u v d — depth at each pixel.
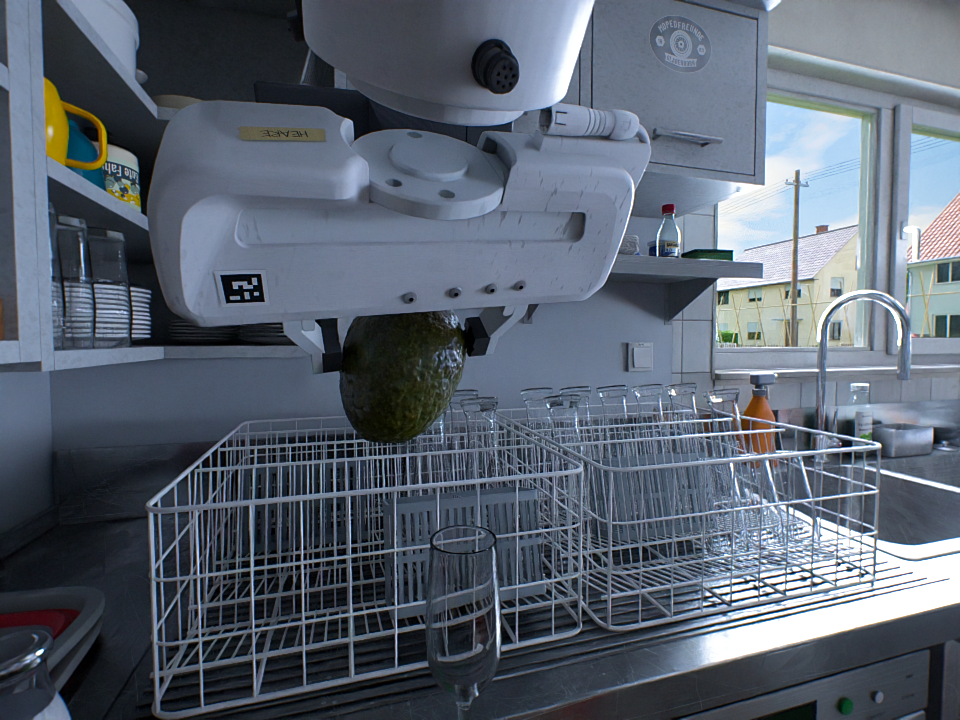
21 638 0.305
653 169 0.931
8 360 0.378
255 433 0.823
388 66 0.121
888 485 1.250
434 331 0.238
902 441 1.411
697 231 1.326
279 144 0.149
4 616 0.548
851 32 1.460
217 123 0.150
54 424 0.915
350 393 0.233
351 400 0.234
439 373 0.236
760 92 0.999
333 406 1.063
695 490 0.803
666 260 0.949
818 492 1.305
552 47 0.126
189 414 0.981
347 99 0.209
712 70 0.962
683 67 0.942
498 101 0.129
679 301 1.259
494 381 1.171
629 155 0.204
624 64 0.904
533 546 0.603
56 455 0.918
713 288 1.346
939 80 1.582
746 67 0.986
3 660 0.282
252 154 0.142
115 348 0.556
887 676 0.638
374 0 0.112
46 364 0.426
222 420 0.999
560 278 0.228
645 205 1.162
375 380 0.227
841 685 0.613
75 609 0.571
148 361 0.956
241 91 0.977
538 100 0.136
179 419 0.976
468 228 0.192
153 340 0.950
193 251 0.156
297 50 1.004
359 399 0.230
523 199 0.187
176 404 0.974
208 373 0.988
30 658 0.288
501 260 0.207
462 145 0.199
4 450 0.786
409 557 0.557
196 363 0.981
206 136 0.144
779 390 1.435
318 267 0.179
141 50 0.924
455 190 0.169
